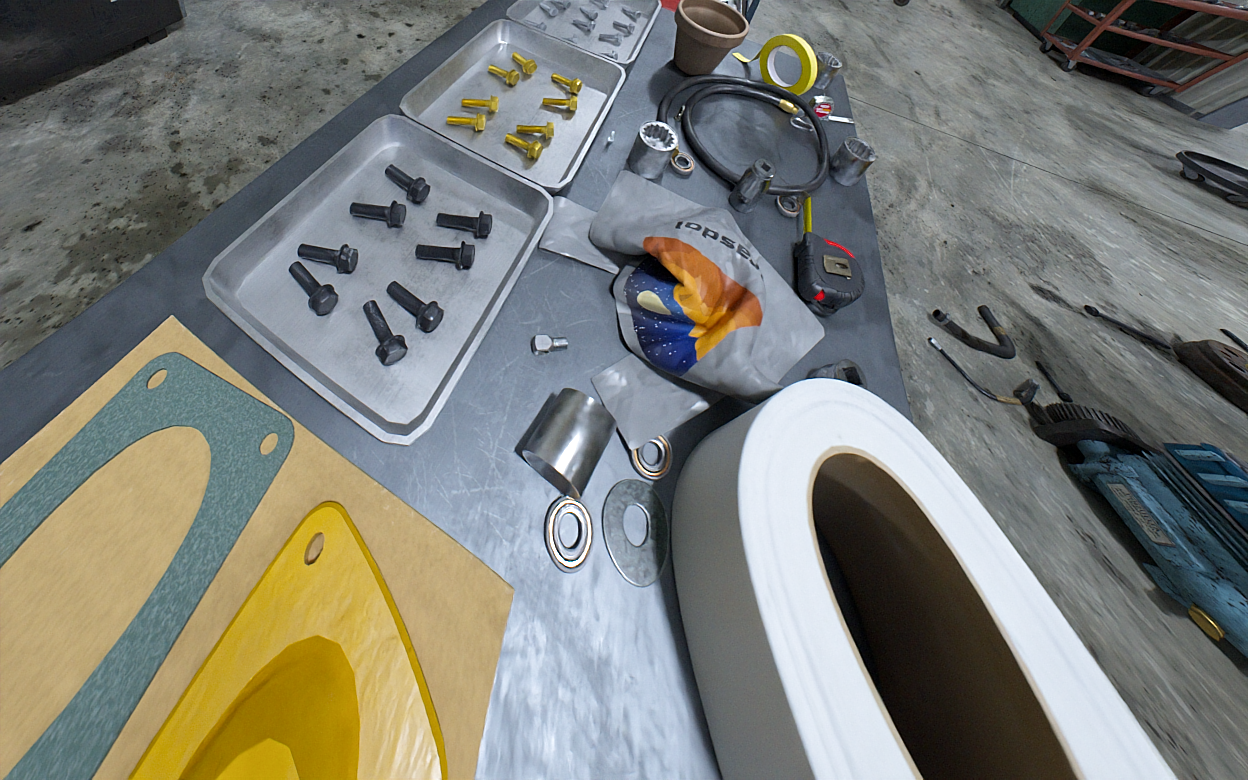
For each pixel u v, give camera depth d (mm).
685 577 202
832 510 227
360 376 268
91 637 179
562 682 185
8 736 170
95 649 178
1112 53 3353
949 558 180
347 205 386
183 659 176
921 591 190
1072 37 3507
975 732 174
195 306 278
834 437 205
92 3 1306
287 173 402
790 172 538
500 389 285
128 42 1466
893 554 200
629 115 582
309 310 298
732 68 725
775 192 486
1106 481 870
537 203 416
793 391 226
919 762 187
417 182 405
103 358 241
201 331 265
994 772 169
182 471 209
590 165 497
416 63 588
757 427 207
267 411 234
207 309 278
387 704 169
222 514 199
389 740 165
